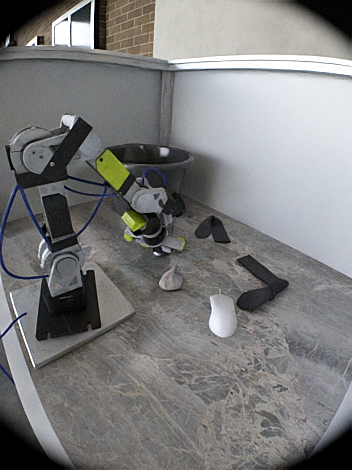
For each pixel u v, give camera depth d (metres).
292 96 0.637
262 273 0.646
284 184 0.747
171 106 1.015
